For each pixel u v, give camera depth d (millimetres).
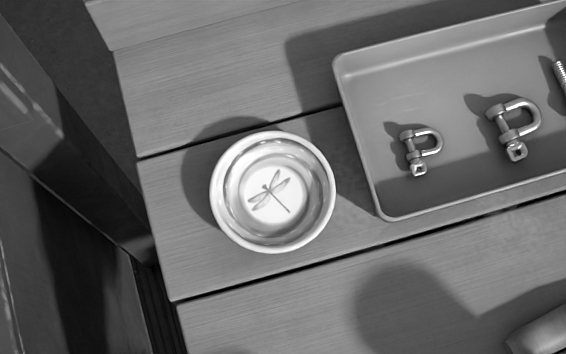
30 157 776
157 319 1459
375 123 650
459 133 646
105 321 992
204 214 638
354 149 649
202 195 642
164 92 664
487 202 635
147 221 1202
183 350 1444
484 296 616
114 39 653
